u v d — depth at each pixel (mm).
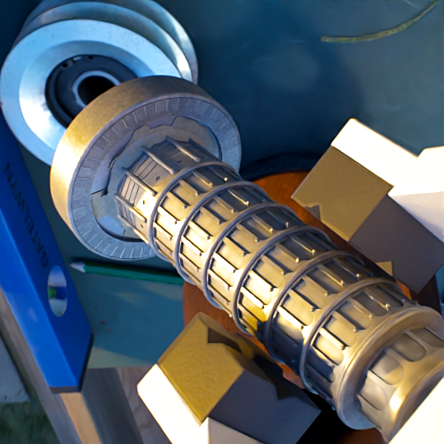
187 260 149
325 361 126
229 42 503
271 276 136
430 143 536
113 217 168
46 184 580
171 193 154
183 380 129
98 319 660
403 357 122
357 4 481
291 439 133
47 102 498
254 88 521
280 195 499
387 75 508
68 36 462
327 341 127
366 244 122
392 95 516
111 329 665
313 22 491
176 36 499
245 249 141
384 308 126
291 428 131
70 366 618
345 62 505
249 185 154
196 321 133
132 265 621
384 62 503
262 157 552
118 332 667
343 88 516
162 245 155
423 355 121
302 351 129
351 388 124
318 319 127
